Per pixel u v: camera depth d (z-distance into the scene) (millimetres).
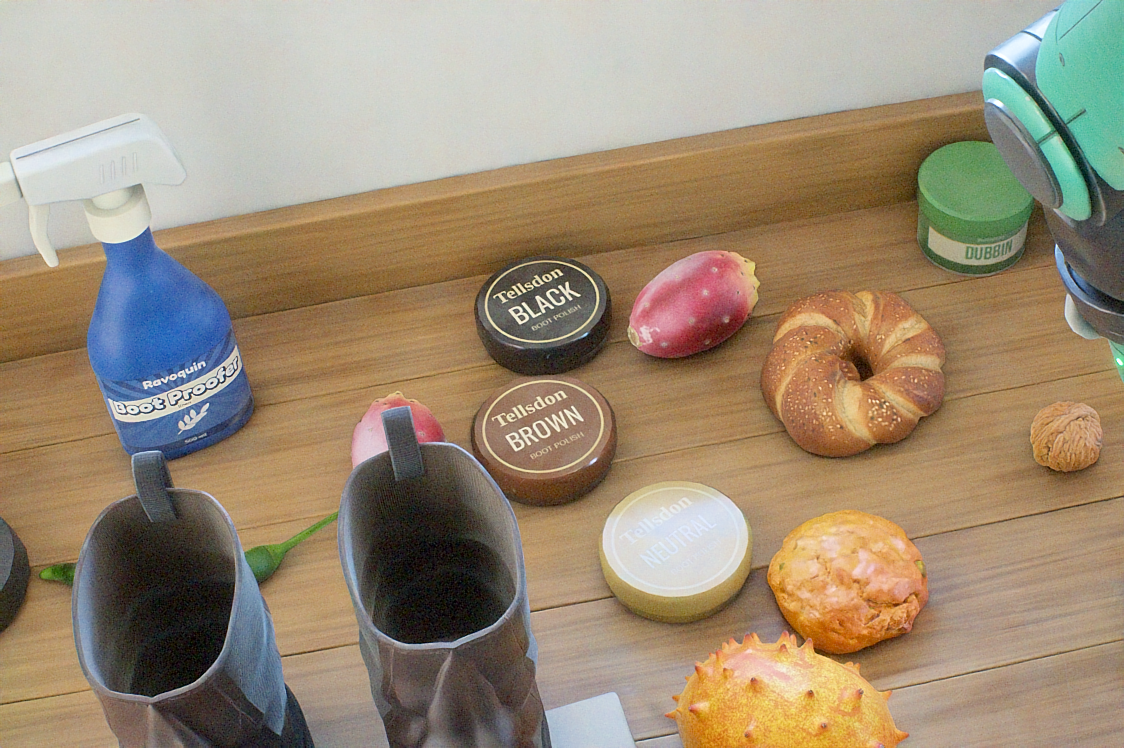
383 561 858
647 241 1165
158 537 834
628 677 962
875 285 1132
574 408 1051
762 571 999
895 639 963
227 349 1048
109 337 1012
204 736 773
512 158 1125
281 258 1125
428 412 1038
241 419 1088
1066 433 1001
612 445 1036
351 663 981
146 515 821
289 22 1025
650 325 1071
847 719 844
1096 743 910
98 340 1017
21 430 1109
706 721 860
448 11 1038
